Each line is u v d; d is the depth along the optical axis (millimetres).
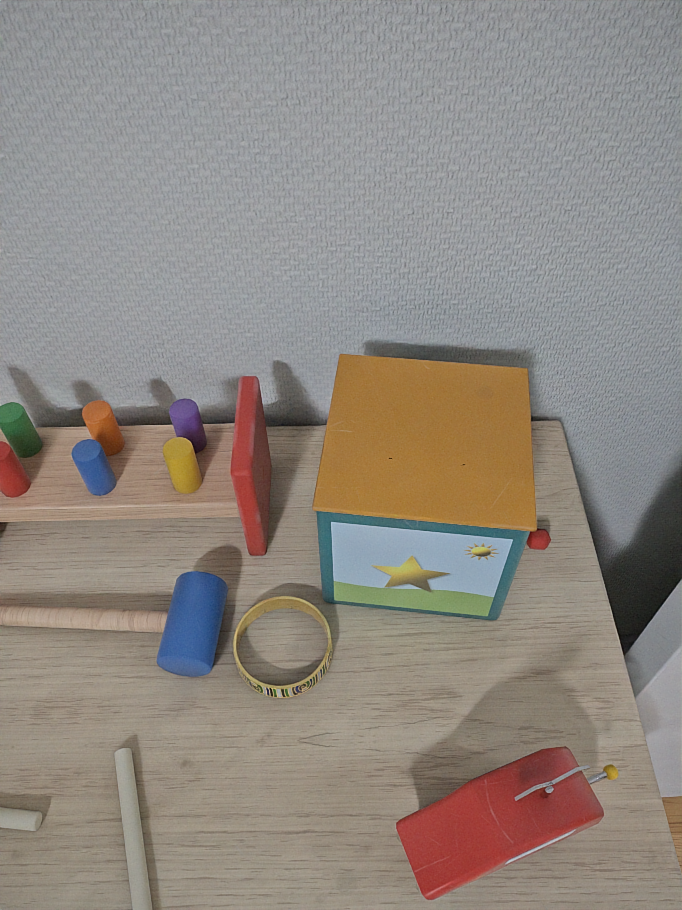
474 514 426
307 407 649
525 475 444
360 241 511
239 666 491
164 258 520
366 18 398
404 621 527
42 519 526
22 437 526
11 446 536
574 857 433
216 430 556
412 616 530
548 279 541
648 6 396
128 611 511
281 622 528
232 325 571
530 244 516
